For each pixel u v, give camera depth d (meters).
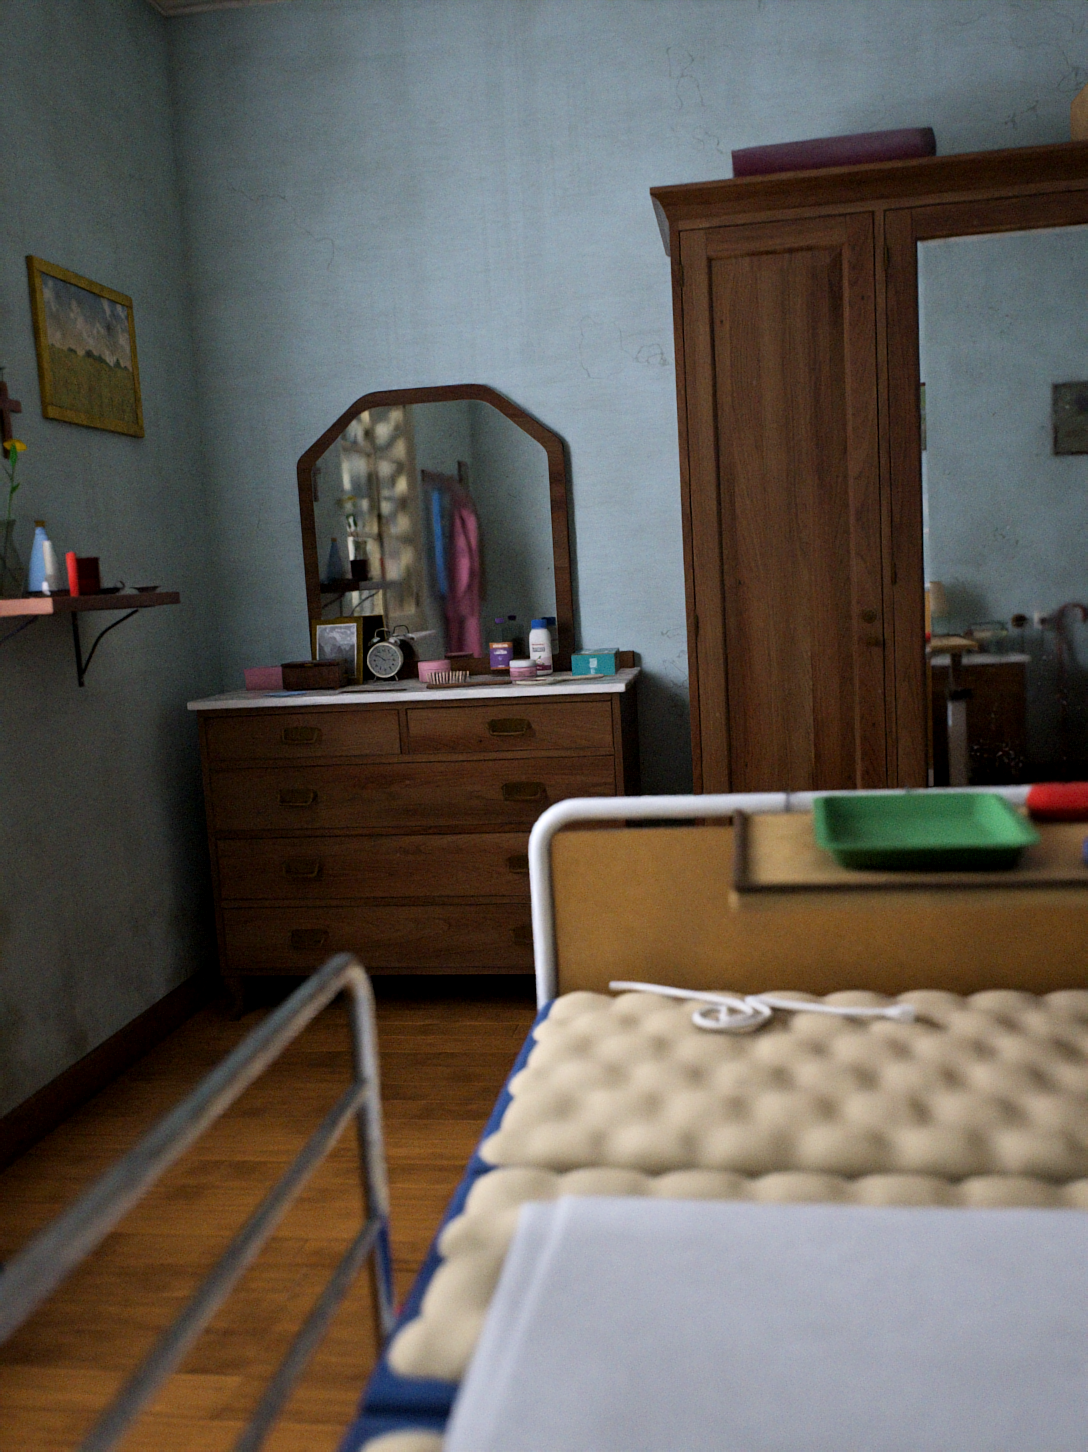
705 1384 0.898
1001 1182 1.166
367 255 3.656
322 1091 2.983
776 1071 1.455
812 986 1.793
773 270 2.950
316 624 3.668
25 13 2.936
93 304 3.169
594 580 3.673
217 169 3.693
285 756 3.378
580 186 3.538
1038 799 1.491
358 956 3.418
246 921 3.457
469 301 3.627
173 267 3.660
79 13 3.182
